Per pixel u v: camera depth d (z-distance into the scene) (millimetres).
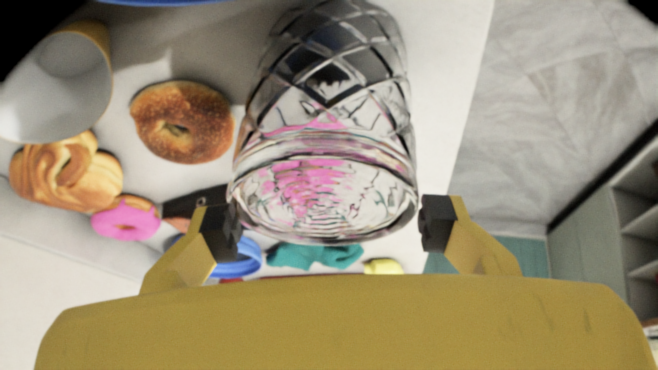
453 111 212
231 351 71
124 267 431
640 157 877
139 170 265
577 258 1649
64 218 286
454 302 76
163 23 92
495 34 597
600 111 799
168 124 198
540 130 1066
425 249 115
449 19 114
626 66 473
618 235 1209
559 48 559
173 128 204
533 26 501
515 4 427
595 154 1104
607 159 1105
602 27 346
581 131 979
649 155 831
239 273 619
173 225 362
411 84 185
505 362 71
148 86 151
